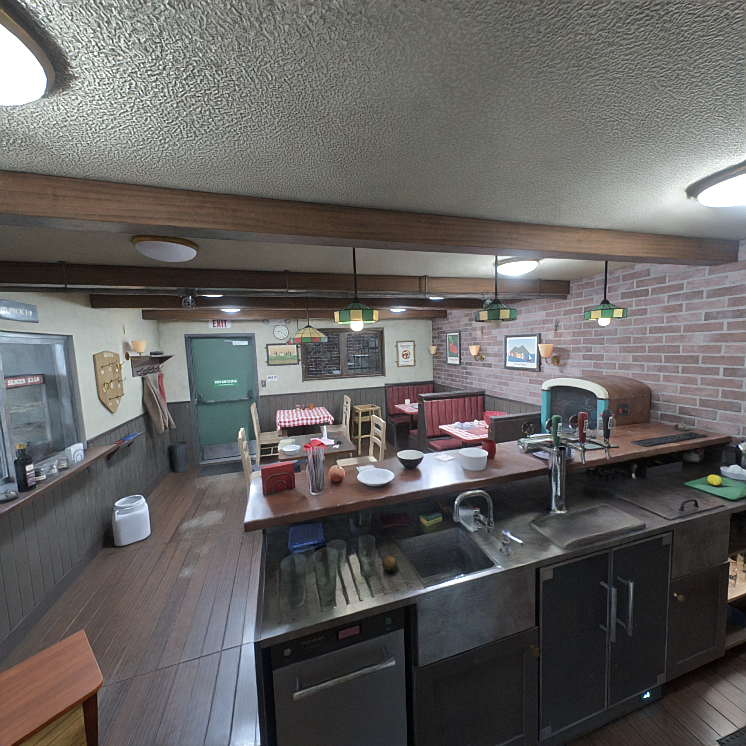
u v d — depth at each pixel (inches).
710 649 65.30
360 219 52.21
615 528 56.09
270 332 203.93
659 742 56.06
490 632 48.44
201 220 45.60
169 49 24.32
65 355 106.62
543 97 30.29
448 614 45.90
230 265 85.15
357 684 43.30
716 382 85.76
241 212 47.01
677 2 22.43
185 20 22.27
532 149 38.33
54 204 40.77
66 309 105.53
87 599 92.67
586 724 57.05
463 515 62.55
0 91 24.18
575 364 125.01
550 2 21.95
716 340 85.25
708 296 86.25
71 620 85.69
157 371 177.98
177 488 164.73
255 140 34.86
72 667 49.69
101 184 41.97
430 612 44.97
